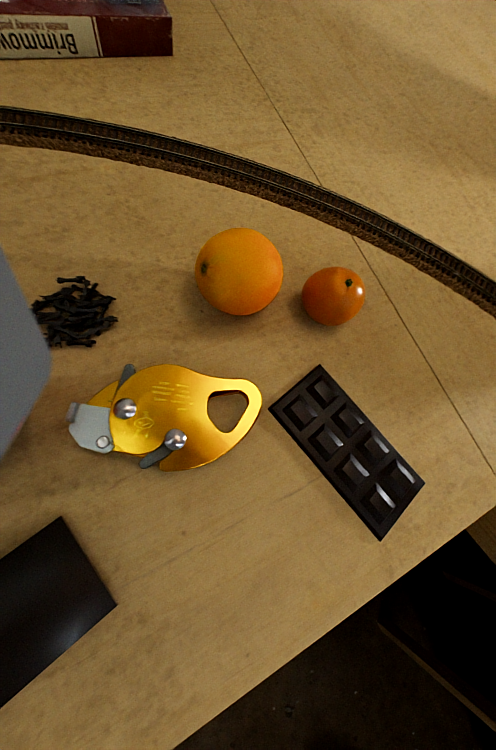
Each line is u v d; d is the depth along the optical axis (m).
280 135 0.329
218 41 0.356
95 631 0.174
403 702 1.097
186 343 0.237
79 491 0.193
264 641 0.189
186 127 0.305
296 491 0.220
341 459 0.230
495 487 0.253
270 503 0.214
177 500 0.203
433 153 0.374
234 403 0.230
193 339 0.239
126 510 0.195
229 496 0.210
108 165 0.272
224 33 0.363
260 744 0.982
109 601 0.173
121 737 0.163
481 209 0.360
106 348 0.223
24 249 0.233
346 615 0.202
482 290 0.309
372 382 0.260
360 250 0.303
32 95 0.279
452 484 0.246
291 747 0.996
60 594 0.170
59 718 0.160
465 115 0.415
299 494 0.220
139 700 0.169
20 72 0.284
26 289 0.224
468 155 0.388
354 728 1.045
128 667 0.172
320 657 1.087
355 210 0.308
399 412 0.256
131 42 0.308
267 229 0.287
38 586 0.169
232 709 0.995
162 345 0.232
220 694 0.177
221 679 0.179
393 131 0.371
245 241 0.196
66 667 0.167
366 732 1.048
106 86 0.300
